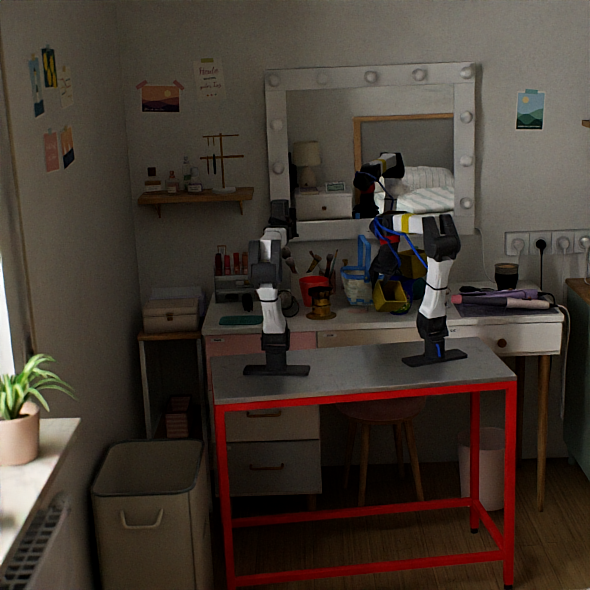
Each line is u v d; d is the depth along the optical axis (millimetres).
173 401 3745
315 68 3564
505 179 3712
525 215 3747
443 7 3552
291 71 3566
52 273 2523
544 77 3615
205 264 3798
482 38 3579
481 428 3711
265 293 2846
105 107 3292
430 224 2912
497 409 3951
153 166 3701
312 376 2968
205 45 3587
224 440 2848
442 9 3553
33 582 1861
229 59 3599
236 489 3495
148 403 3550
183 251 3785
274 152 3642
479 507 3347
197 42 3584
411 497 3720
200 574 2799
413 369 2992
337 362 3082
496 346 3357
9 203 2178
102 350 3093
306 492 3518
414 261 3330
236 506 3707
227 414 3422
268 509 3673
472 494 3398
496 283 3611
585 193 3725
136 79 3618
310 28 3571
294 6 3551
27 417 1982
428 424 3968
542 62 3601
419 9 3553
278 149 3639
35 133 2414
